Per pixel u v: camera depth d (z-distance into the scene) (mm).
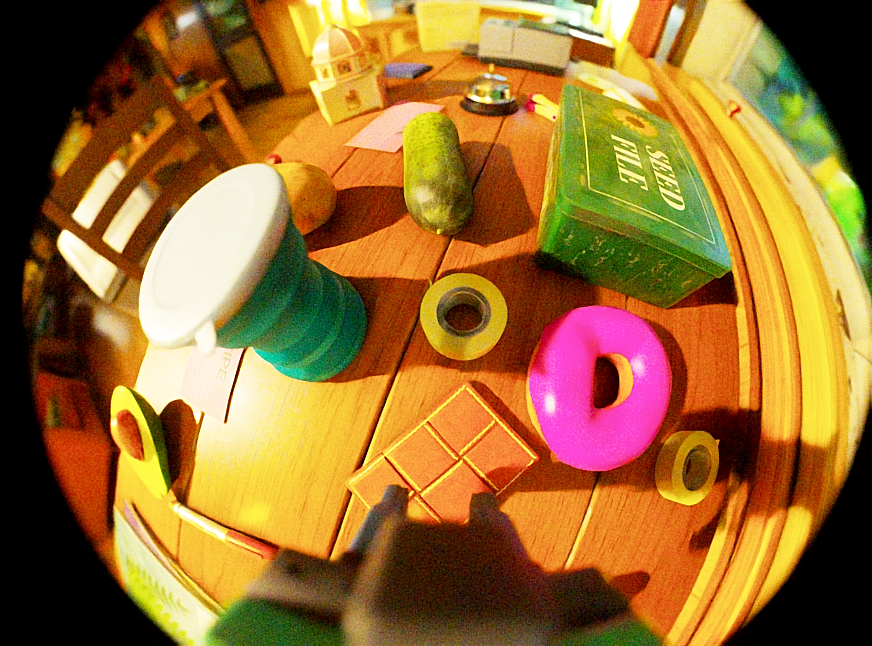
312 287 122
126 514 93
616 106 173
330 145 268
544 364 135
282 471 142
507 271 192
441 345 154
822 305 63
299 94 1937
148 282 66
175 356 173
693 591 92
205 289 62
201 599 77
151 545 87
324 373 152
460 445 142
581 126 152
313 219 183
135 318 1033
